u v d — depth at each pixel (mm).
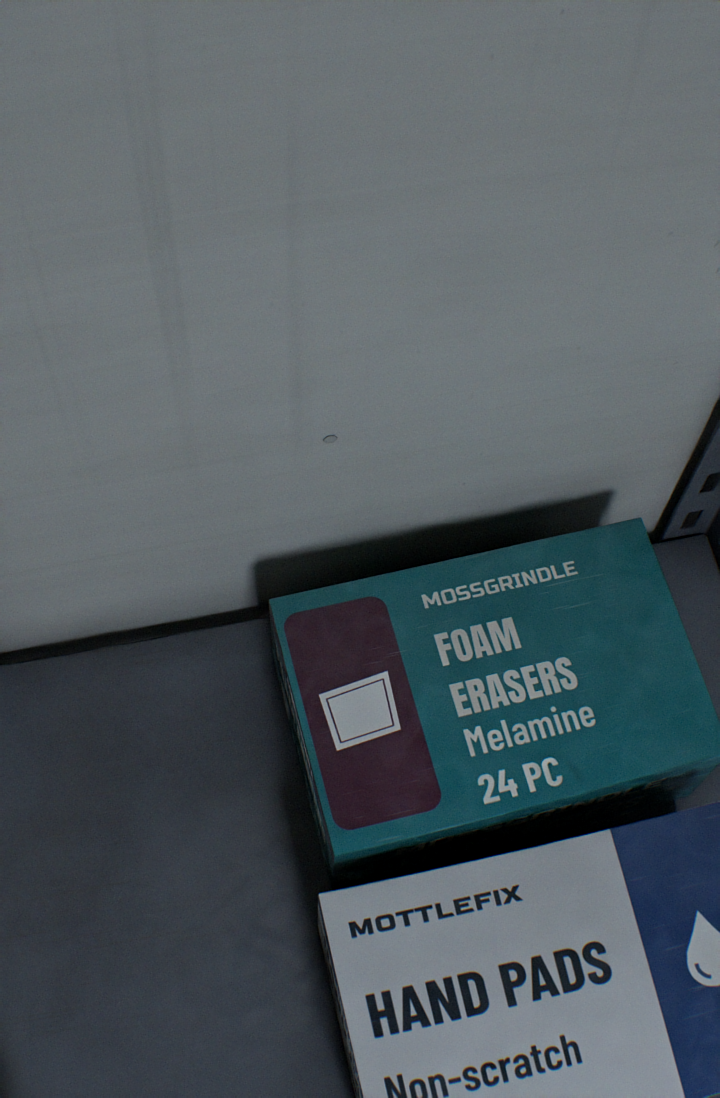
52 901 746
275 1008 722
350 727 708
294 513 755
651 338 668
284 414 658
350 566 835
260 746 797
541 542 766
